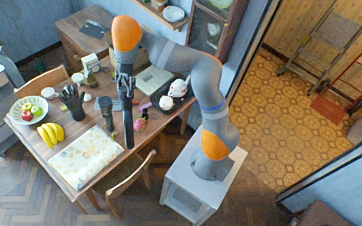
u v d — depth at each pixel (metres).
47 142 1.617
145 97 1.964
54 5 2.779
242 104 2.972
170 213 2.235
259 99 3.039
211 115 1.232
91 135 1.740
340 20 2.566
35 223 2.084
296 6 2.926
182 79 2.094
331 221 1.761
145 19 2.105
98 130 1.766
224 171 1.564
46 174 2.306
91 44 2.166
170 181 1.667
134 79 1.198
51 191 2.231
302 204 2.106
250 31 1.471
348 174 1.589
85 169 1.597
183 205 2.138
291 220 2.116
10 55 2.774
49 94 1.878
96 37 2.209
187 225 2.196
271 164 2.593
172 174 1.647
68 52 2.501
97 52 2.124
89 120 1.805
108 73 2.054
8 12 2.475
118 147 1.691
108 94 1.943
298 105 3.052
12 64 1.943
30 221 2.088
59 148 1.670
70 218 2.131
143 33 1.205
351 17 2.614
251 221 2.270
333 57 2.975
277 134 2.797
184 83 1.921
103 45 2.174
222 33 1.441
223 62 1.701
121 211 2.202
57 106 1.840
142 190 2.318
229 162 1.569
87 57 1.925
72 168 1.602
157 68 2.110
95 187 1.833
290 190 2.171
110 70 2.073
